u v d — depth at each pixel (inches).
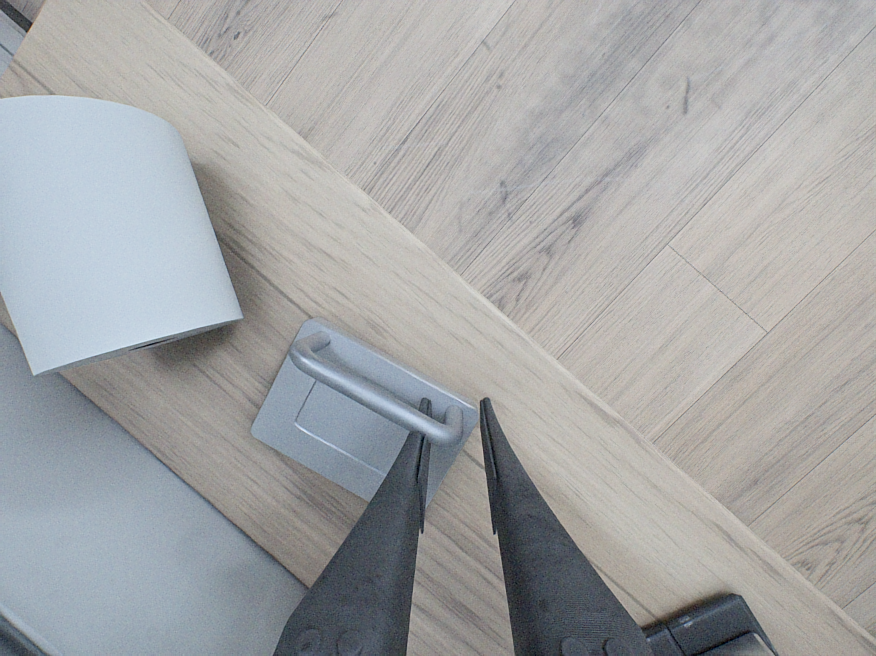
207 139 6.85
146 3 6.73
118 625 5.35
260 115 6.73
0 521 5.36
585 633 2.55
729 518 6.83
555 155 26.61
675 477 6.82
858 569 27.99
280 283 7.03
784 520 28.05
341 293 6.95
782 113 25.18
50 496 5.99
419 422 5.31
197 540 7.00
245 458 7.47
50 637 4.82
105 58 6.84
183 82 6.77
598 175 26.52
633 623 2.65
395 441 6.79
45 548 5.46
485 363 6.88
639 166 26.24
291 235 6.91
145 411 7.53
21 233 4.45
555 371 6.79
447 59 26.50
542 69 26.08
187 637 5.78
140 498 6.89
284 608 7.11
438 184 27.46
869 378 26.51
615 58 25.64
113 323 4.66
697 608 7.05
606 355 27.80
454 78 26.60
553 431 6.91
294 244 6.93
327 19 26.86
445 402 6.58
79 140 4.64
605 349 27.76
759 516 28.16
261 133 6.76
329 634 2.60
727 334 26.96
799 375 26.87
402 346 6.97
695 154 25.87
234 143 6.82
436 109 26.92
